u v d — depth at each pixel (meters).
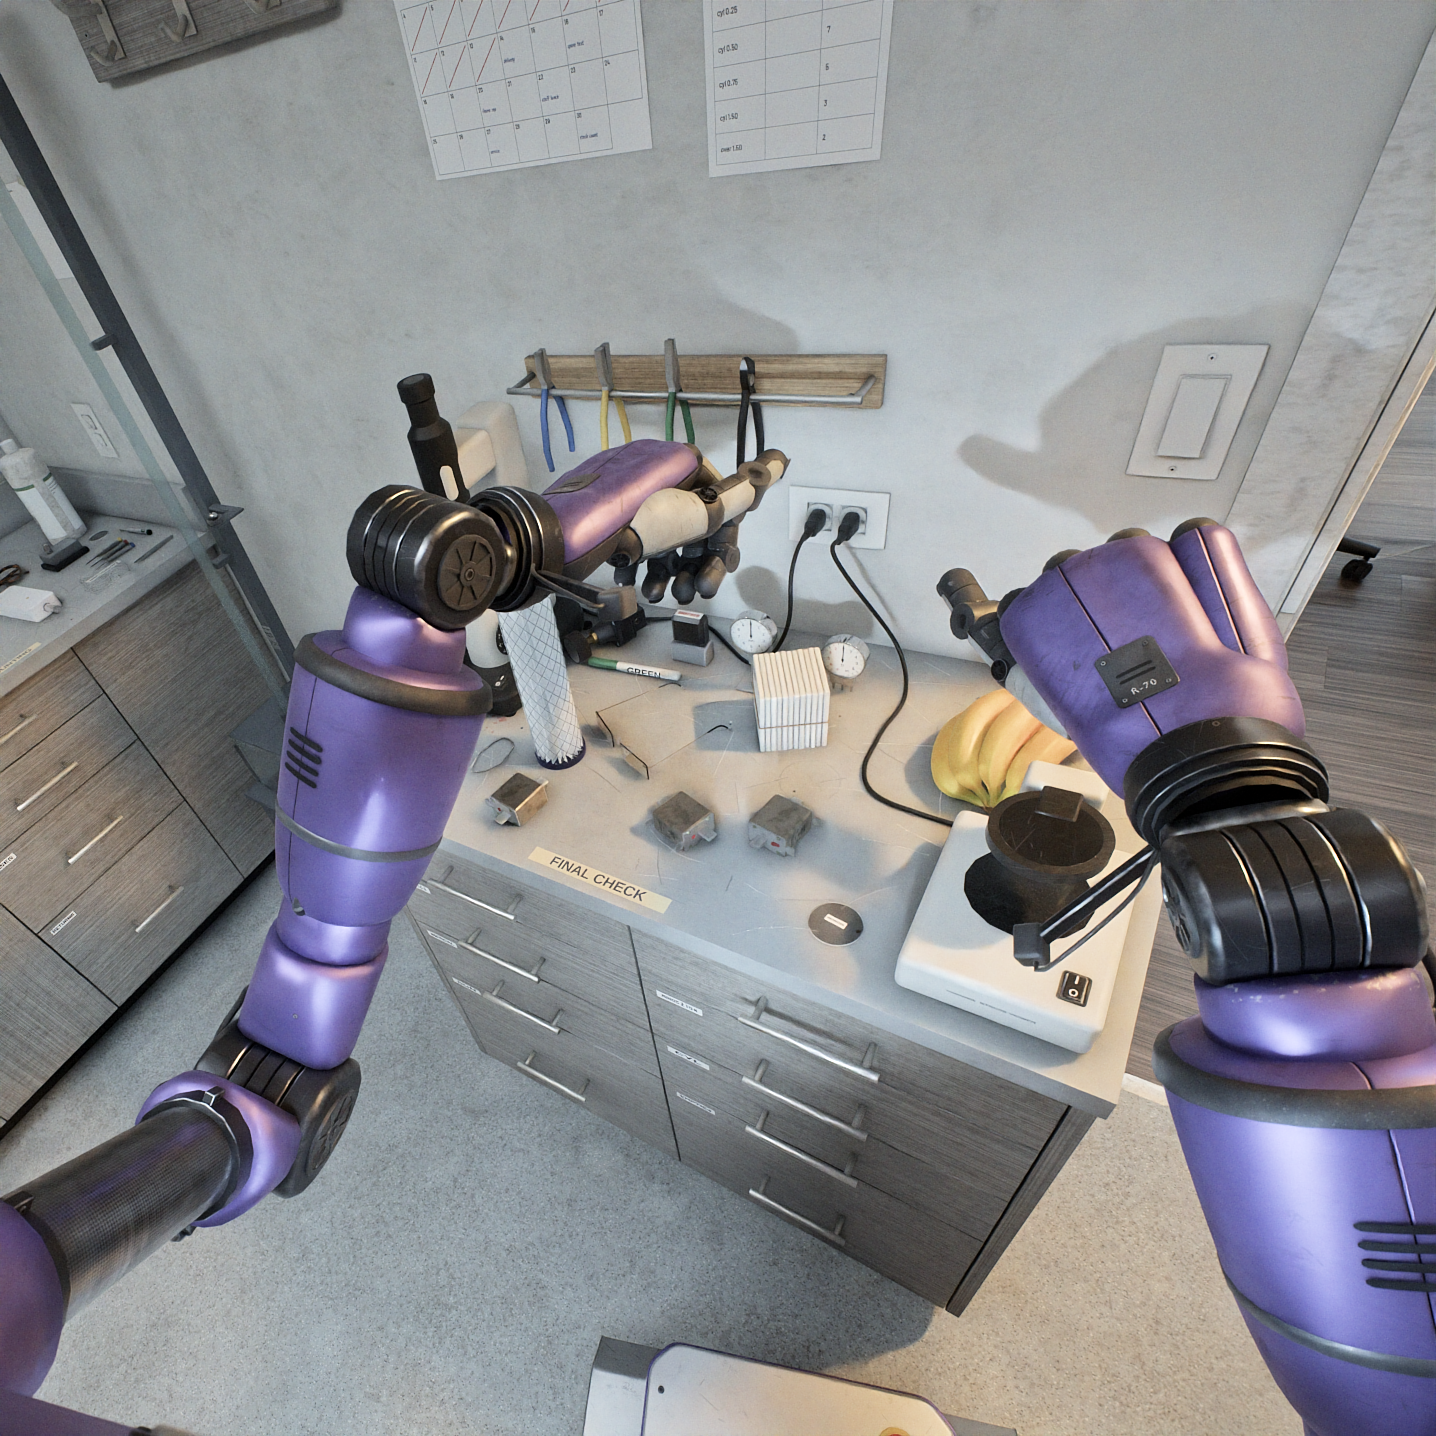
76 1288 0.408
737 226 0.806
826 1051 0.801
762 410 0.919
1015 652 0.585
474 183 0.922
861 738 0.940
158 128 1.111
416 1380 1.378
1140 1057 1.480
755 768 0.943
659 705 1.054
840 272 0.784
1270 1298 0.409
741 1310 1.347
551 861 0.912
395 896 0.617
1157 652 0.508
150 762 1.829
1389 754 1.790
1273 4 0.541
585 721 1.064
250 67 0.975
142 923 1.893
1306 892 0.390
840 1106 0.934
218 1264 1.581
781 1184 1.221
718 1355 1.082
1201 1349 1.193
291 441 1.414
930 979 0.687
